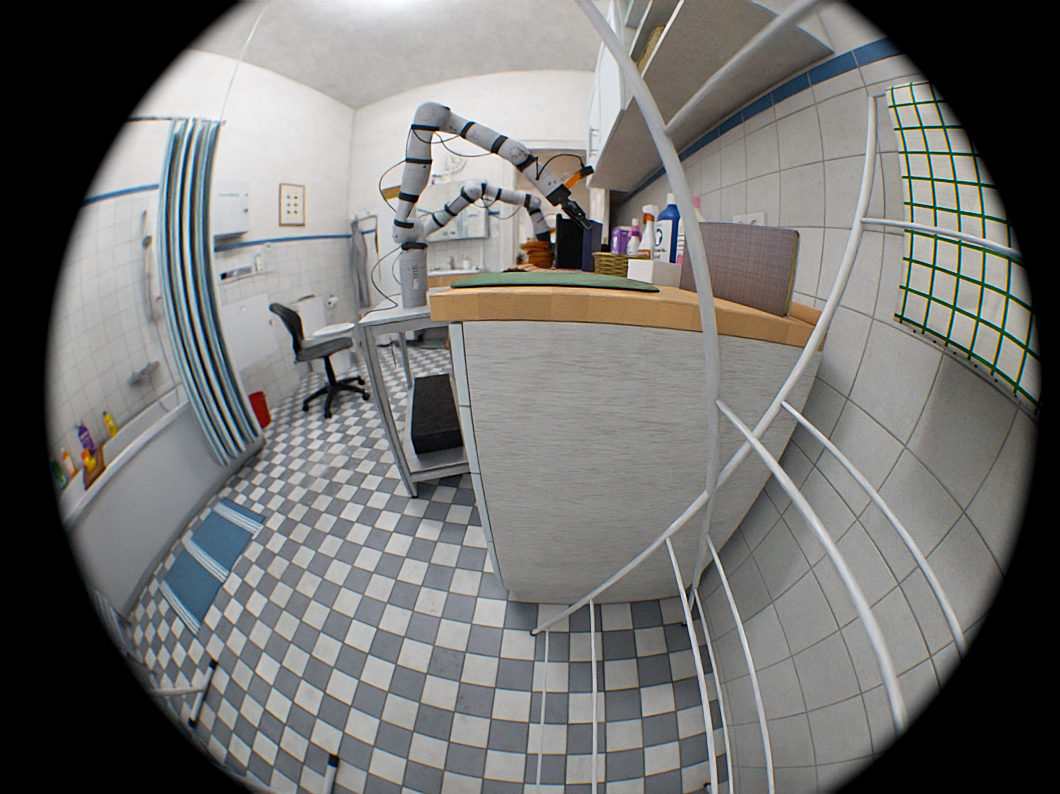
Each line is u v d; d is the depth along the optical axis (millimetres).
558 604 727
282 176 1352
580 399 381
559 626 657
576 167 3594
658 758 233
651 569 604
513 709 412
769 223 453
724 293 410
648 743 285
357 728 250
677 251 622
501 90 1853
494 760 261
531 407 391
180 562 364
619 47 98
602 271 695
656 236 722
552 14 796
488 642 600
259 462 1131
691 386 362
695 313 314
